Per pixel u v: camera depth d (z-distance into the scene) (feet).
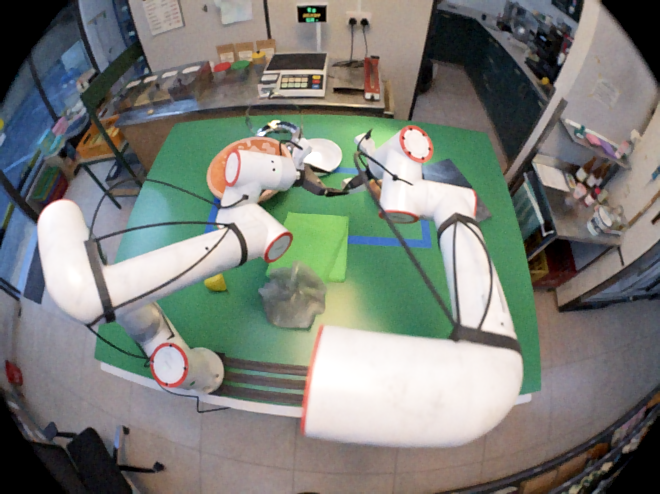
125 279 1.097
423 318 2.982
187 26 4.258
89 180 7.693
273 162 1.935
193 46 4.775
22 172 5.382
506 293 3.091
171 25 4.116
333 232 3.373
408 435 0.684
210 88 4.770
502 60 6.887
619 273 3.637
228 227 1.661
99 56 7.737
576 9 3.420
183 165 3.943
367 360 0.755
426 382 0.711
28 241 6.581
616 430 3.353
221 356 2.664
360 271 3.218
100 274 0.997
